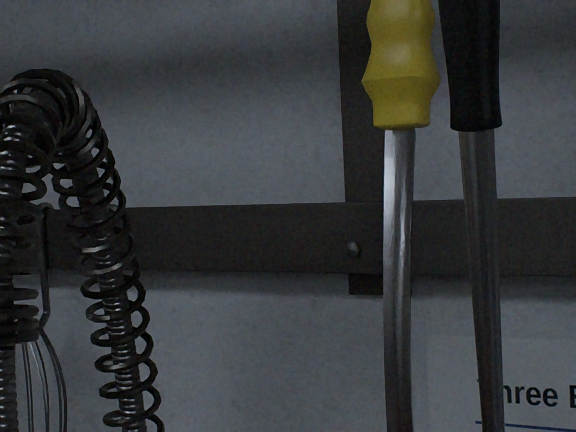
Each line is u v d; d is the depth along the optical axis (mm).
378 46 534
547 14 830
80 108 726
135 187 1049
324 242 899
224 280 1000
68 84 709
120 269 834
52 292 1113
